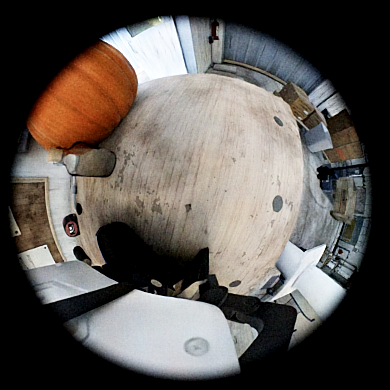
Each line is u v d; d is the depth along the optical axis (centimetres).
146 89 8.8
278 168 7.5
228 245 9.1
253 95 6.5
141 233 10.4
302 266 8.2
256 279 8.7
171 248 10.0
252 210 8.5
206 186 9.0
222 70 62.3
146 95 8.9
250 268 8.8
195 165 8.9
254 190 8.3
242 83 6.2
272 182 7.8
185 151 9.0
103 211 11.5
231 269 9.2
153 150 9.4
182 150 9.0
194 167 9.0
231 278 9.3
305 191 71.4
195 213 9.3
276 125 6.7
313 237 65.9
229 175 8.6
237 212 8.7
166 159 9.3
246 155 8.1
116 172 10.4
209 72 71.0
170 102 8.6
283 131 6.6
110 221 11.3
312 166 61.4
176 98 8.4
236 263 9.1
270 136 7.2
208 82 7.3
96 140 6.7
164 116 8.9
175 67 44.1
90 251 15.3
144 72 87.4
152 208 9.9
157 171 9.5
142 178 9.8
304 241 73.2
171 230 9.8
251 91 6.3
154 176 9.6
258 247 8.5
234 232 8.9
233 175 8.5
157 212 9.9
